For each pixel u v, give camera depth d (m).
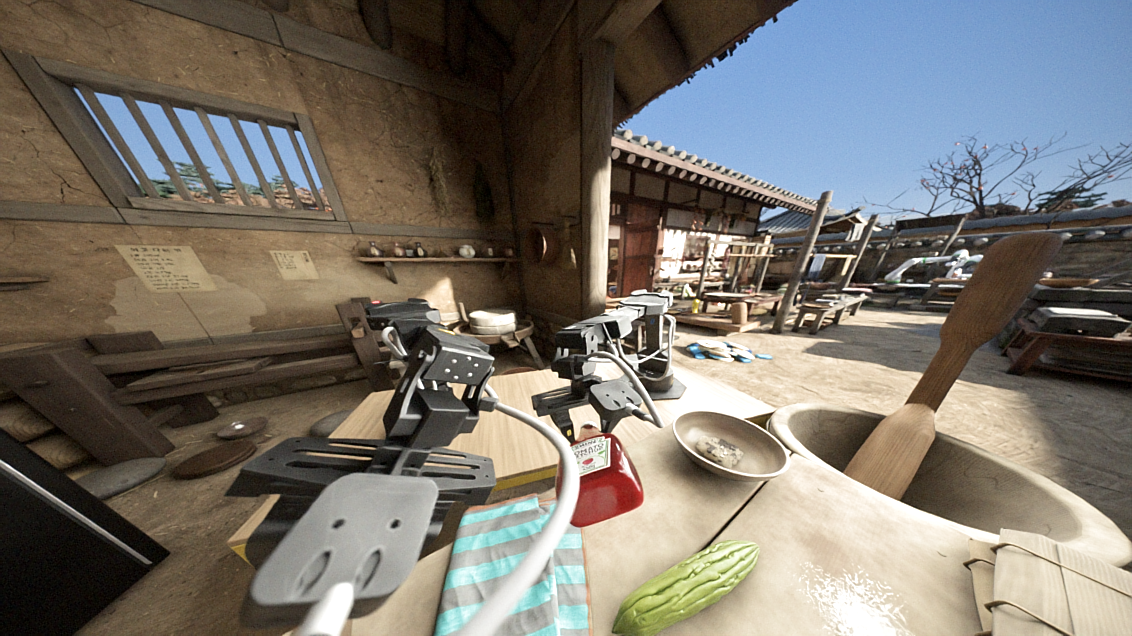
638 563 0.273
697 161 3.619
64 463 0.958
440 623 0.223
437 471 0.178
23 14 0.873
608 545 0.292
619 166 4.241
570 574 0.263
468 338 0.260
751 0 1.005
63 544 0.536
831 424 0.608
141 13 0.977
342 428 0.612
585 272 1.360
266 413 1.394
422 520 0.104
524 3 1.174
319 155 1.335
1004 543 0.241
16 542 0.489
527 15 1.223
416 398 0.175
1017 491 0.408
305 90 1.247
